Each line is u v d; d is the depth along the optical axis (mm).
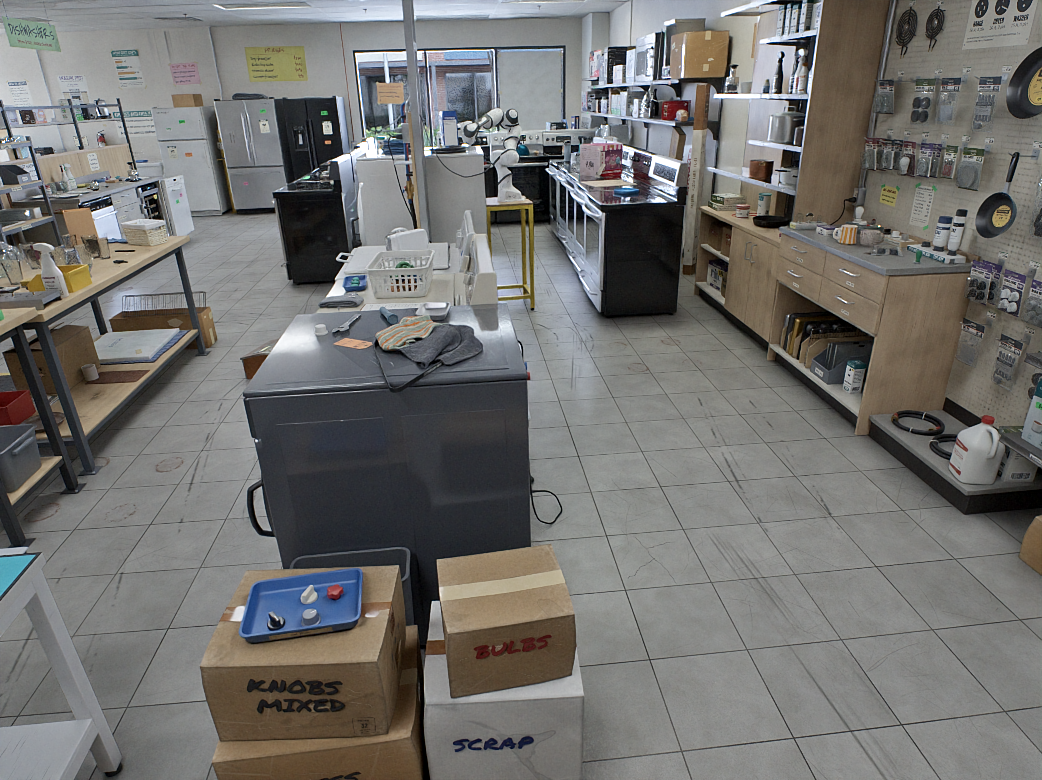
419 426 1820
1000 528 2672
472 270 2617
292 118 10164
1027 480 2752
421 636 2140
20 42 6192
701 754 1796
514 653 1474
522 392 1811
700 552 2591
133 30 10147
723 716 1905
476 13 9768
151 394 4138
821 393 3838
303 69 10613
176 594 2437
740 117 5652
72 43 10133
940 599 2312
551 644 1483
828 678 2016
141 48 10260
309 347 2019
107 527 2836
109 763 1747
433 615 1736
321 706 1449
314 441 1805
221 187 10740
